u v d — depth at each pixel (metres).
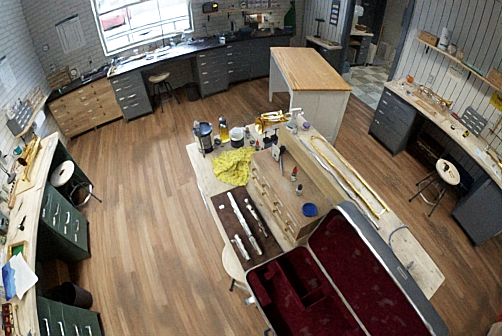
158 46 3.013
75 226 1.467
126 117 2.883
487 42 1.162
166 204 2.046
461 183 1.834
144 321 1.225
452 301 1.174
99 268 1.480
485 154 1.381
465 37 1.393
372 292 0.628
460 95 1.753
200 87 3.296
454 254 1.520
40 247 1.116
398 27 4.516
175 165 2.413
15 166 1.217
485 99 1.446
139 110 2.931
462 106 1.773
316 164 0.838
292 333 0.659
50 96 2.157
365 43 4.171
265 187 0.967
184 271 1.586
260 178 0.990
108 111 2.808
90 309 1.178
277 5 3.256
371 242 0.567
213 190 1.173
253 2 3.033
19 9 1.161
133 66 2.487
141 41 2.877
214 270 1.612
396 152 2.496
